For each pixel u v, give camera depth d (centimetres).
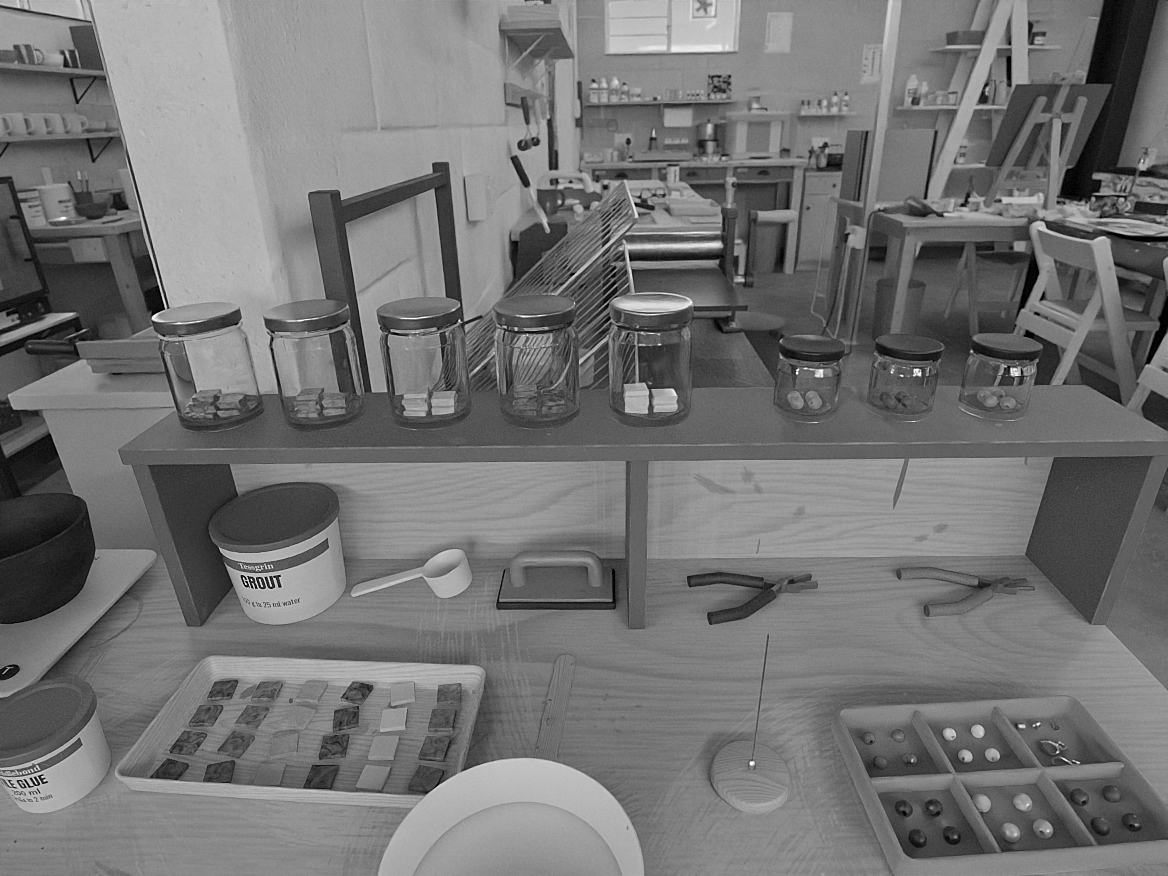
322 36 77.4
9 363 313.8
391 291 102.6
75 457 123.9
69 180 330.3
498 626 65.9
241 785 47.7
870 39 548.8
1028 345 57.1
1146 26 501.4
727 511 72.7
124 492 126.8
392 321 55.6
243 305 68.6
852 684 57.9
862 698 56.5
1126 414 59.3
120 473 125.1
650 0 549.9
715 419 60.4
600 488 71.9
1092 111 332.3
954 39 518.6
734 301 139.5
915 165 391.8
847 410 61.6
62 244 300.9
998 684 57.3
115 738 54.2
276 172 66.1
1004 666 59.2
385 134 101.2
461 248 153.0
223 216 64.9
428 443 57.3
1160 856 42.0
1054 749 50.5
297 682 59.1
